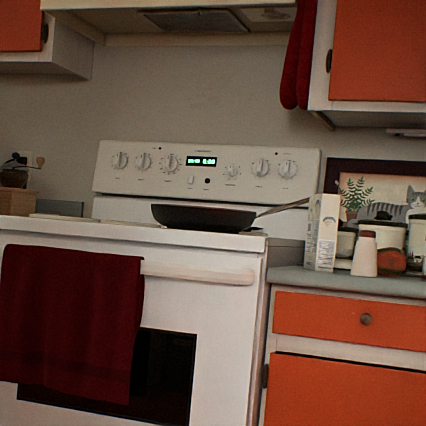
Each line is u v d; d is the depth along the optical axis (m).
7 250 2.026
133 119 2.740
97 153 2.790
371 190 2.431
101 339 1.923
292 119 2.539
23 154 2.893
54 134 2.852
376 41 2.036
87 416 2.010
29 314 1.995
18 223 2.101
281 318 1.912
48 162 2.861
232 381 1.872
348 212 2.447
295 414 1.900
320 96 2.108
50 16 2.519
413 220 2.210
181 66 2.676
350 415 1.853
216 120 2.631
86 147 2.806
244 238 1.878
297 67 2.124
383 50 2.030
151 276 1.946
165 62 2.696
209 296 1.892
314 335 1.883
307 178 2.450
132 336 1.904
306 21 2.066
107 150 2.709
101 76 2.784
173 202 2.623
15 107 2.911
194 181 2.578
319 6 2.108
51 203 2.837
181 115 2.676
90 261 1.944
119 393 1.914
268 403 1.924
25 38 2.530
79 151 2.816
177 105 2.681
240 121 2.602
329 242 1.919
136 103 2.736
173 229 1.949
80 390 1.954
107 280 1.921
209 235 1.910
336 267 2.077
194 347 1.905
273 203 2.477
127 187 2.657
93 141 2.796
